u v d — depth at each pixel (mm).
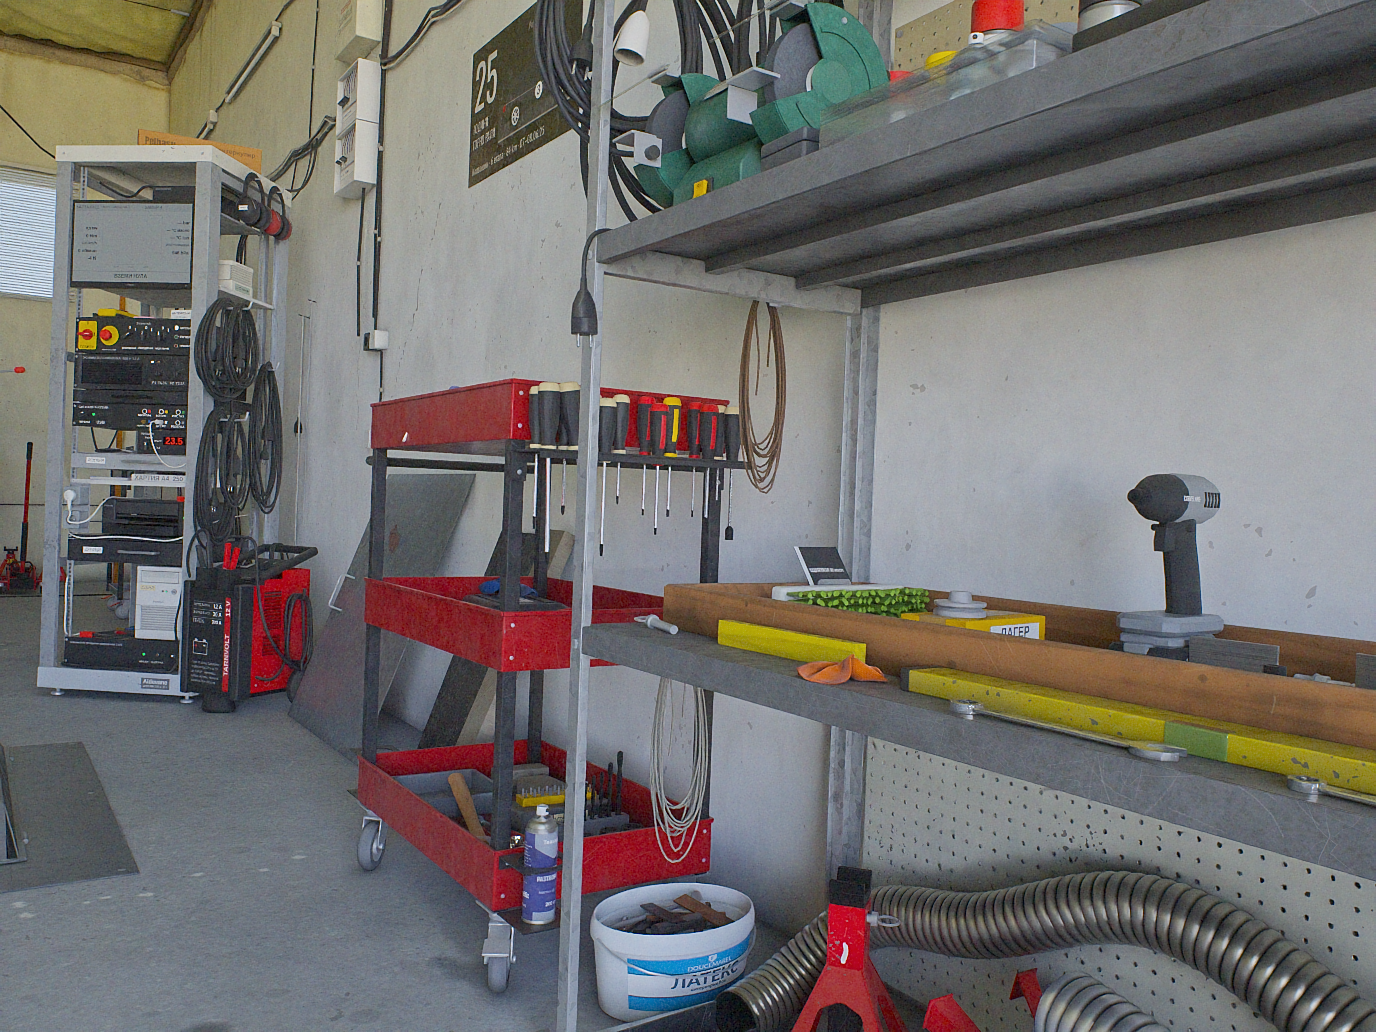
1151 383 1440
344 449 4510
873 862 1732
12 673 4456
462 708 2890
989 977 1535
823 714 1065
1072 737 857
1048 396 1577
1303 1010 1096
